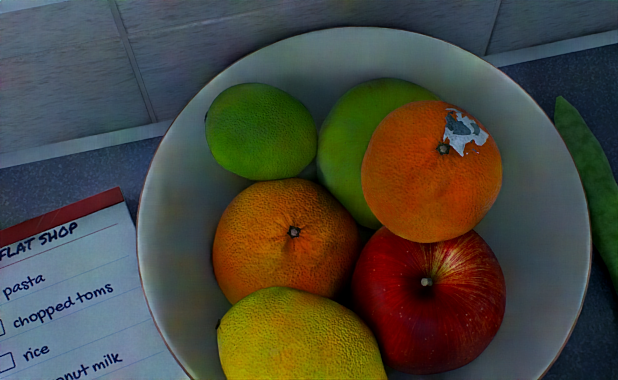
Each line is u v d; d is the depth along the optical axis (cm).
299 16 50.8
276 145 47.8
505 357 48.0
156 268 47.8
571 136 56.4
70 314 53.6
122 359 52.7
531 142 50.6
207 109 50.9
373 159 42.8
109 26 47.8
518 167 51.6
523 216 51.5
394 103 47.8
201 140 51.2
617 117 58.6
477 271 44.6
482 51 59.2
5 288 54.2
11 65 49.0
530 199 51.2
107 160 57.7
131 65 51.7
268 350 42.6
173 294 48.2
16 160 57.6
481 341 45.2
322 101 54.2
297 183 48.5
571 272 47.5
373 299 44.8
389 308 44.4
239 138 47.8
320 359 42.6
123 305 53.8
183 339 46.6
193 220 51.3
